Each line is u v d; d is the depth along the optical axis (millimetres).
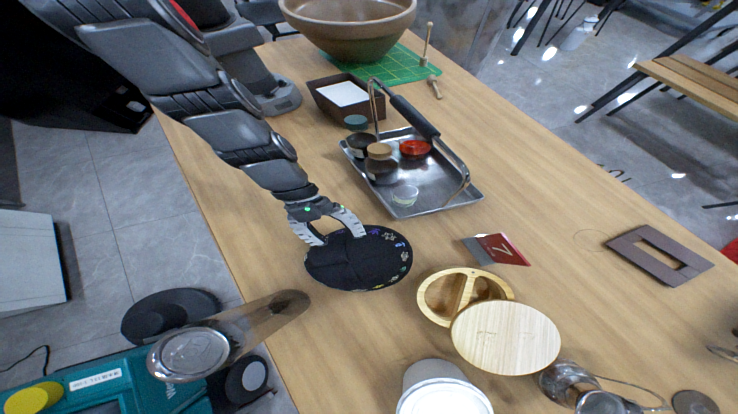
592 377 258
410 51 585
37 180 1237
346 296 337
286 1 464
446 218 392
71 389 544
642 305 336
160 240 1103
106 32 107
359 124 312
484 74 1647
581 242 376
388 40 487
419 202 400
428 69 556
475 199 400
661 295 342
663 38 1861
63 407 530
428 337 316
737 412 285
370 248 312
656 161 1333
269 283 344
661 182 1272
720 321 328
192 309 898
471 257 364
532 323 267
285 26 1878
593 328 323
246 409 793
